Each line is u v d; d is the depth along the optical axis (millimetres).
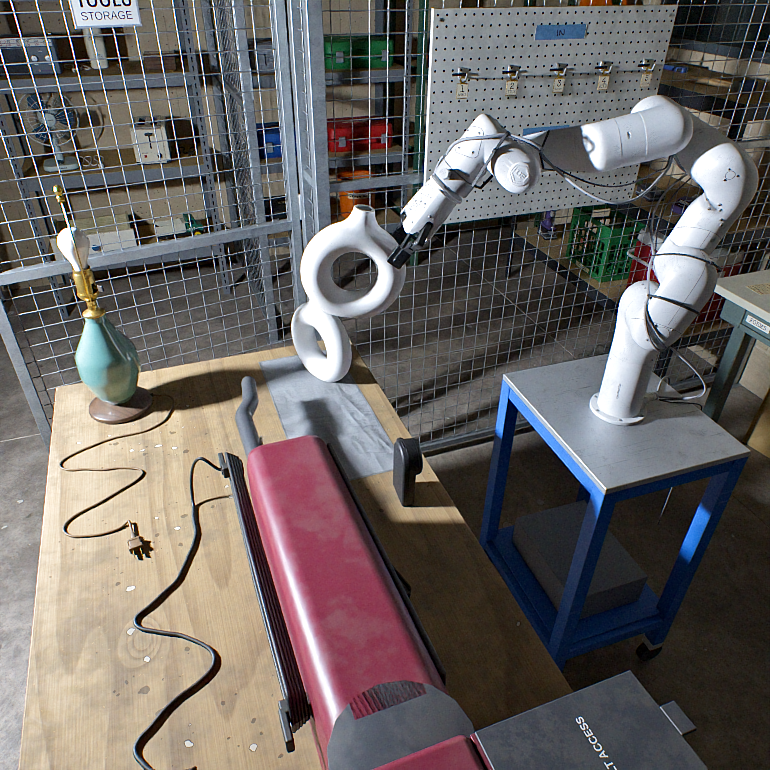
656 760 551
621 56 1794
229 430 1417
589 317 3462
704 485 2379
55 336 3223
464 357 3106
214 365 1636
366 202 3769
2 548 2090
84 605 1037
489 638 996
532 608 1684
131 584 1072
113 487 1263
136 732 871
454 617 1027
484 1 3705
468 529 1183
